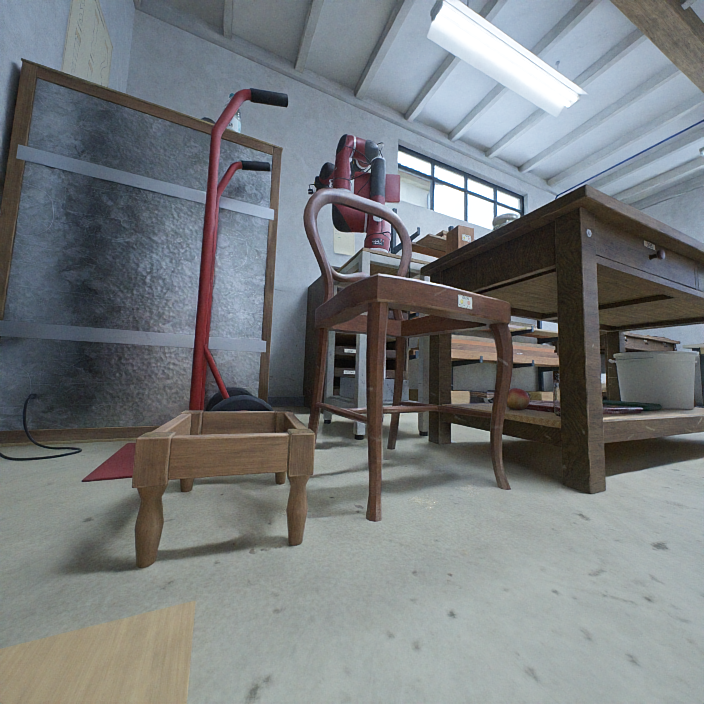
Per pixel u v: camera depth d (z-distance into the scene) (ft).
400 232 3.747
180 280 3.857
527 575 1.312
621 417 3.018
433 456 3.268
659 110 9.700
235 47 7.789
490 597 1.172
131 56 6.906
